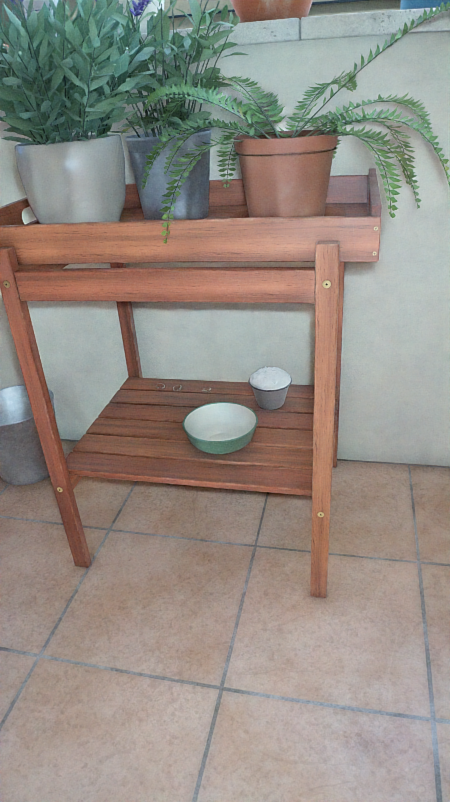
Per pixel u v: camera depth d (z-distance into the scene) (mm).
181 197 935
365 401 1281
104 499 1298
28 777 758
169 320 1290
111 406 1216
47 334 1383
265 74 998
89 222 781
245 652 919
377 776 731
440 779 719
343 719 805
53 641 961
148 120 913
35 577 1096
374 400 1275
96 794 734
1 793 740
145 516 1237
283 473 967
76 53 679
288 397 1204
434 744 761
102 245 787
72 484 1038
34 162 776
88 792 737
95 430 1133
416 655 888
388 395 1261
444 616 950
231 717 821
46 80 762
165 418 1156
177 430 1112
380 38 930
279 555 1107
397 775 729
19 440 1290
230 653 919
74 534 1067
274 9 978
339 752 764
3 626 995
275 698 843
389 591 1007
